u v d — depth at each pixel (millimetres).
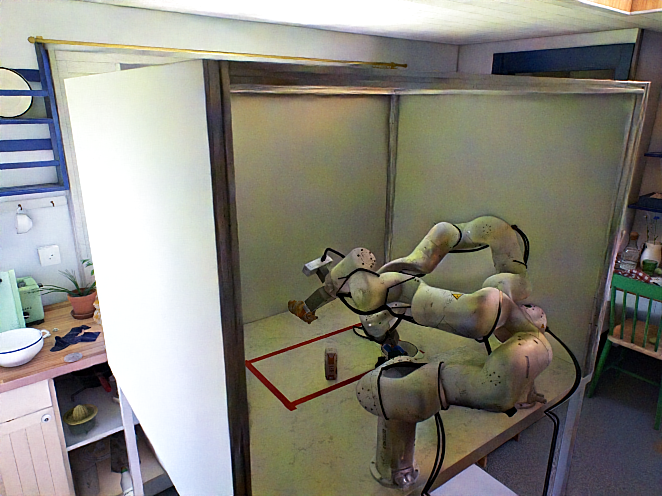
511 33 3033
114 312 1411
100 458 2309
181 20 2388
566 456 1744
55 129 2051
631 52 2811
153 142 822
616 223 1472
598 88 1198
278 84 672
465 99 1867
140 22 2274
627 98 1415
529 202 1726
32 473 1834
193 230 740
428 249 1427
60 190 2122
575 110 1540
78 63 2118
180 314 875
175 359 958
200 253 733
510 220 1802
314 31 2880
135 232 1037
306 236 2065
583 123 1527
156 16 2312
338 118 2011
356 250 1132
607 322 3666
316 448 1284
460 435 1337
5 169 1982
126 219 1082
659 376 3268
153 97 780
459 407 1458
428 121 2036
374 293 1082
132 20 2251
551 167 1637
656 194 3249
